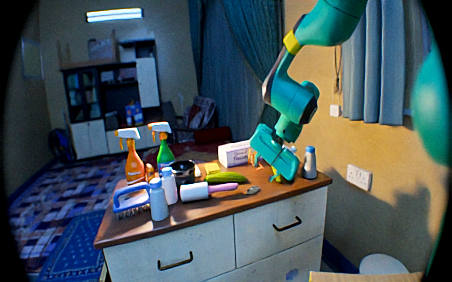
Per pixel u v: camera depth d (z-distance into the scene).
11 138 2.602
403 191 0.883
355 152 1.145
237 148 1.041
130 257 0.612
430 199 0.750
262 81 1.848
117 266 0.603
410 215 0.851
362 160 1.104
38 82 3.576
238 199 0.742
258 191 0.784
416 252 0.816
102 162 3.915
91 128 3.955
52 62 3.808
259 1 1.602
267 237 0.777
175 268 0.671
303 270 0.888
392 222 0.949
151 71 4.105
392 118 0.774
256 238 0.760
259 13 1.631
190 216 0.668
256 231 0.753
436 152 0.151
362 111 0.883
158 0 4.290
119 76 4.312
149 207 0.735
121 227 0.632
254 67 1.916
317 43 0.494
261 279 0.811
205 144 2.818
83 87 3.767
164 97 4.732
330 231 1.409
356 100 0.880
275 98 0.632
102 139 4.066
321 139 1.408
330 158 1.346
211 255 0.708
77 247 1.693
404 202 0.880
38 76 3.569
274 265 0.819
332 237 1.394
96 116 4.006
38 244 1.698
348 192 1.224
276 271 0.830
